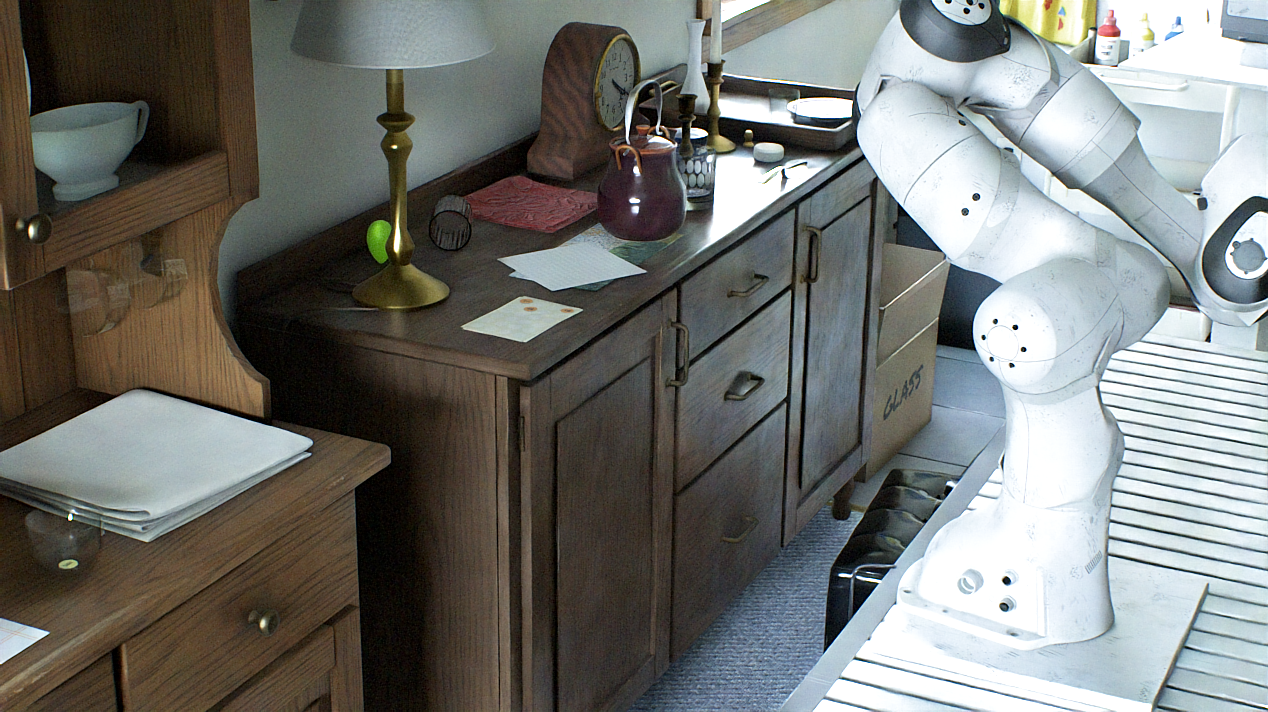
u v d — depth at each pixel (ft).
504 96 11.512
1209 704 6.512
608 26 11.511
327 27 8.781
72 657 6.425
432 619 9.531
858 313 12.921
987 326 6.330
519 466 9.137
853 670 6.685
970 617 6.861
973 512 6.989
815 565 13.206
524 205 10.908
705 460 10.975
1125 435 8.558
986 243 6.588
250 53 7.466
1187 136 16.756
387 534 9.486
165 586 6.844
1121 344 6.542
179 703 7.152
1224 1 13.731
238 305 9.566
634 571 10.384
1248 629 6.978
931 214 6.655
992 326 6.312
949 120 6.683
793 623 12.478
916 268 15.169
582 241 10.366
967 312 16.769
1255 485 8.085
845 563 10.882
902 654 6.738
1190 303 16.877
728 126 12.271
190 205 7.304
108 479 7.510
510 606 9.302
